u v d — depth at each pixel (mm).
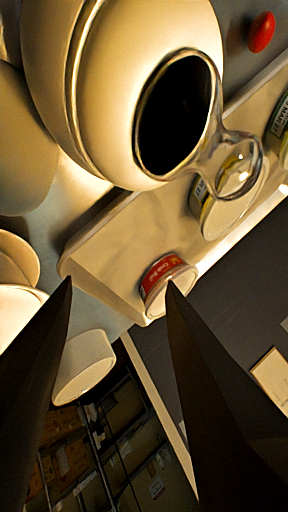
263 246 1763
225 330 1573
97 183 197
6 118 99
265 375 1394
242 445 50
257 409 55
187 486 3850
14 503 57
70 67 70
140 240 291
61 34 69
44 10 71
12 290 129
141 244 299
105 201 216
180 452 1339
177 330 84
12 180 97
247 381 61
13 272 143
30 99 113
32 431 63
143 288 356
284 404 1314
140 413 4475
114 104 69
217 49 78
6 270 138
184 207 306
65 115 81
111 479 3928
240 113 252
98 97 69
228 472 55
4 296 125
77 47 67
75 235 214
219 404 58
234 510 54
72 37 67
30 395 58
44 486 2149
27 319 139
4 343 128
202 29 70
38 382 63
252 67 223
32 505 2406
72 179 180
